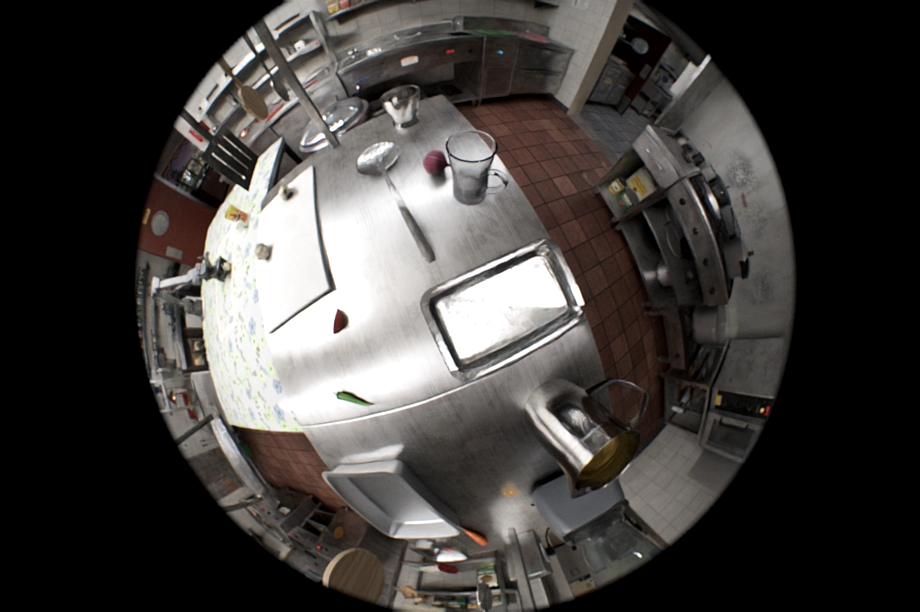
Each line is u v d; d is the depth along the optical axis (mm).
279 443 951
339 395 290
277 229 348
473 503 261
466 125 406
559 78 1173
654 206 912
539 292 339
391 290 341
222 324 387
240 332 389
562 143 1471
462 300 337
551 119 1536
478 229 358
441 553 173
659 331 1190
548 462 283
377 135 405
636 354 1165
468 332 328
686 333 728
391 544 522
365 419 300
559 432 186
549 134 1488
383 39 644
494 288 340
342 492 207
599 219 1338
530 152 1434
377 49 650
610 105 1696
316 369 313
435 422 303
